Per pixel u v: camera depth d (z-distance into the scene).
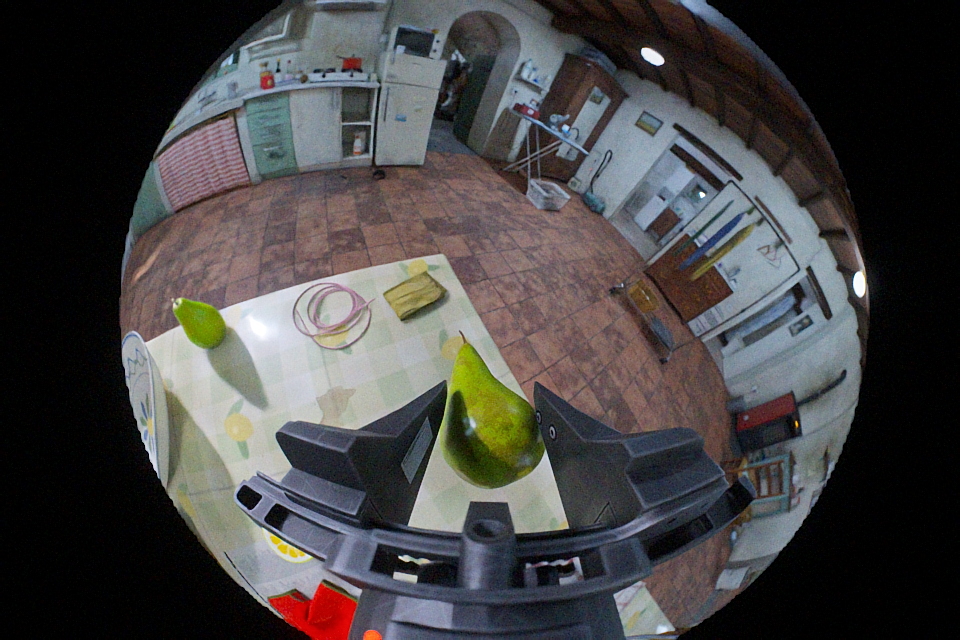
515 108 2.254
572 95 2.073
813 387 0.986
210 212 0.868
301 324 0.266
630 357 1.665
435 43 1.103
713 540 0.828
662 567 0.679
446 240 1.607
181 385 0.121
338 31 0.732
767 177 1.210
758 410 1.630
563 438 0.076
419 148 1.928
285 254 1.038
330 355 0.264
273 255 0.998
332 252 1.185
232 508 0.091
